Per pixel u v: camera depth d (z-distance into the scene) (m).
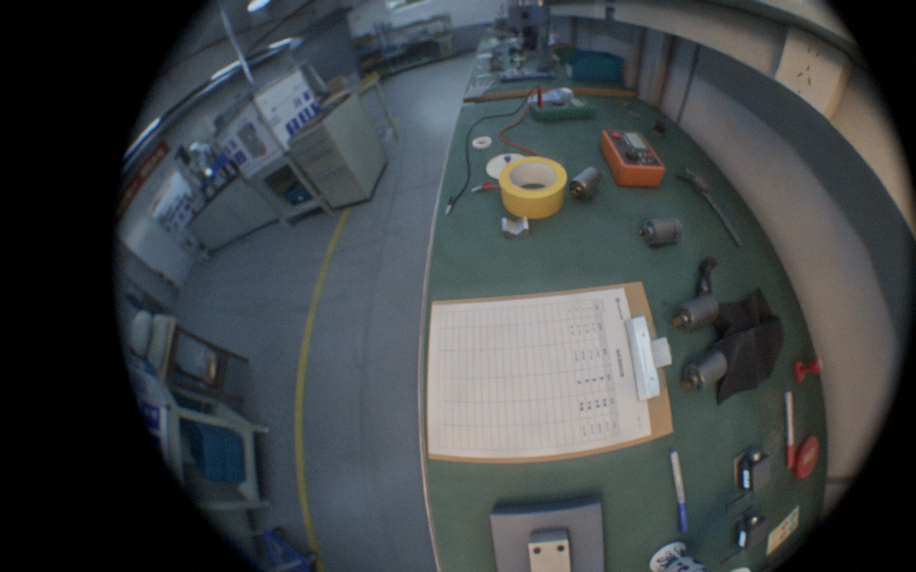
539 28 0.698
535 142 0.548
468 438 0.235
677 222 0.334
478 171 0.498
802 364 0.192
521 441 0.230
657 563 0.089
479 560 0.132
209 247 1.761
